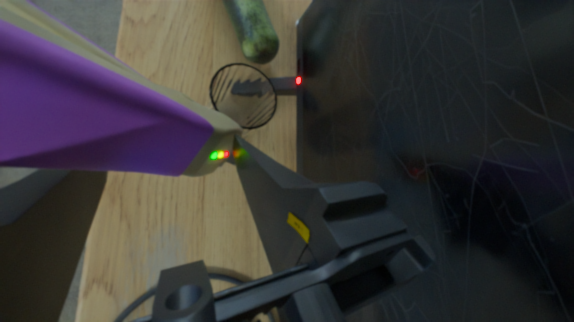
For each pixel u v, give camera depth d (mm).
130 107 62
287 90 287
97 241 207
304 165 242
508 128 92
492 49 100
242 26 284
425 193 121
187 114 85
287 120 333
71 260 73
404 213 131
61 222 66
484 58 103
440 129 117
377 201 73
